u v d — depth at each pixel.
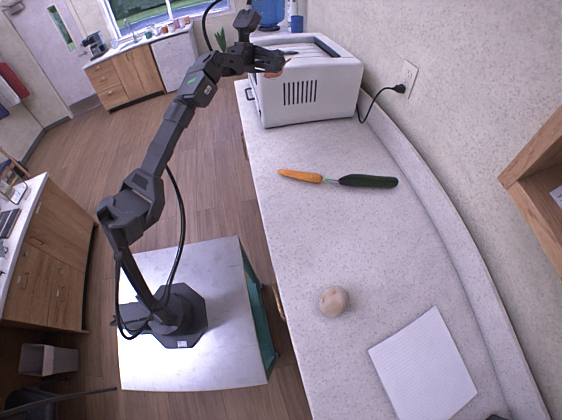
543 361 0.230
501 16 0.228
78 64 2.258
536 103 0.231
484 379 0.318
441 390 0.321
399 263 0.529
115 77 2.297
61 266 1.052
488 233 0.410
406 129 0.675
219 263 0.675
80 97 2.690
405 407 0.315
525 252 0.303
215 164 1.968
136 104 2.785
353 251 0.557
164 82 2.643
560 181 0.152
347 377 0.384
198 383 0.466
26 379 0.741
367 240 0.572
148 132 2.331
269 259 1.474
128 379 0.448
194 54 2.505
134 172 0.337
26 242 0.807
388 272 0.518
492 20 0.248
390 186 0.647
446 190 0.551
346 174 0.699
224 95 2.657
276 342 1.172
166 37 2.190
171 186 1.849
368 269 0.527
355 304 0.481
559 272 0.110
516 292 0.322
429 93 0.517
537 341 0.252
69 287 1.071
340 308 0.403
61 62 2.096
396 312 0.459
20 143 2.212
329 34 0.977
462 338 0.392
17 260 0.714
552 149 0.118
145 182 0.325
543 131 0.113
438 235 0.564
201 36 2.691
